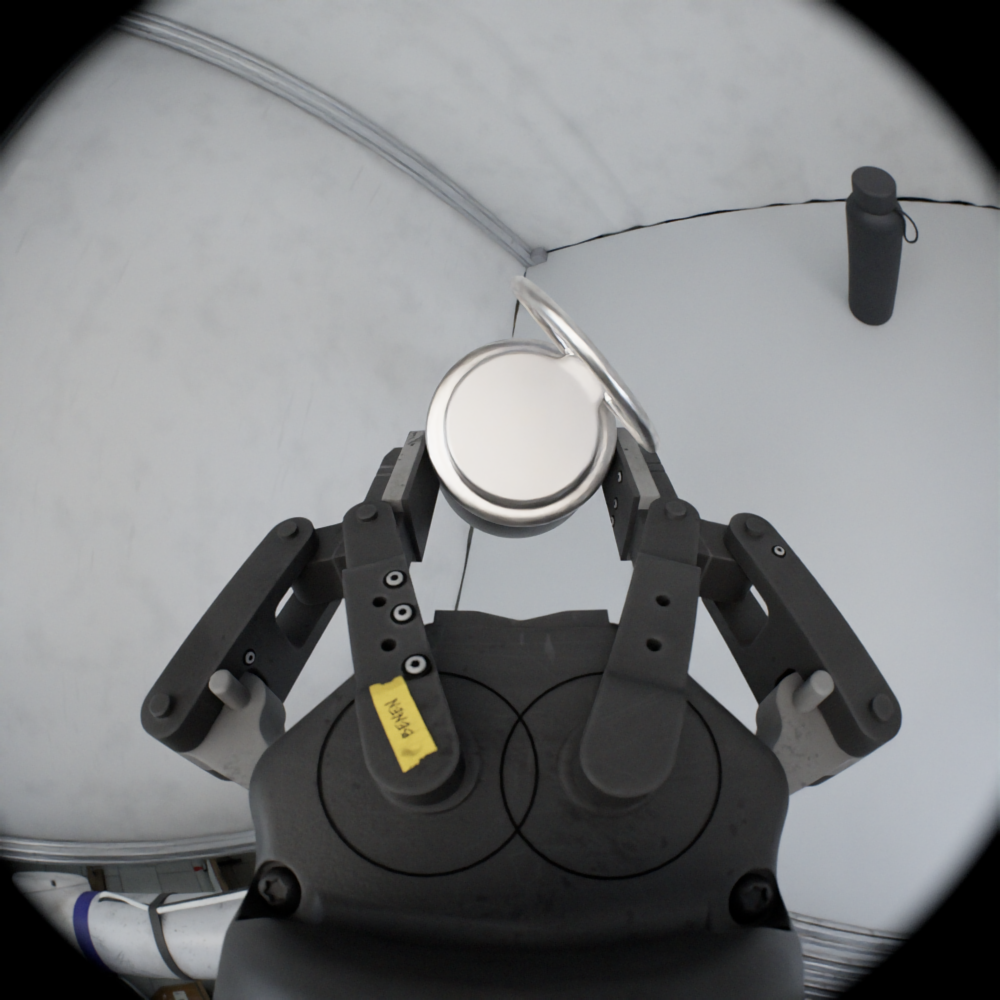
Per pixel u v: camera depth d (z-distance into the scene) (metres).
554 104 0.446
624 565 0.619
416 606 0.066
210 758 0.054
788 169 0.412
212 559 0.492
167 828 0.404
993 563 0.247
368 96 0.459
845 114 0.261
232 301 0.470
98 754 0.345
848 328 0.421
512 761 0.050
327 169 0.521
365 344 0.638
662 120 0.425
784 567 0.071
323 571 0.091
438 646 0.066
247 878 1.415
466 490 0.110
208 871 1.305
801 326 0.473
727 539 0.083
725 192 0.525
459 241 0.748
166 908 0.206
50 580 0.321
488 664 0.063
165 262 0.386
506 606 0.757
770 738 0.055
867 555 0.380
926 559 0.321
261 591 0.075
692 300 0.603
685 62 0.304
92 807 0.316
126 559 0.402
